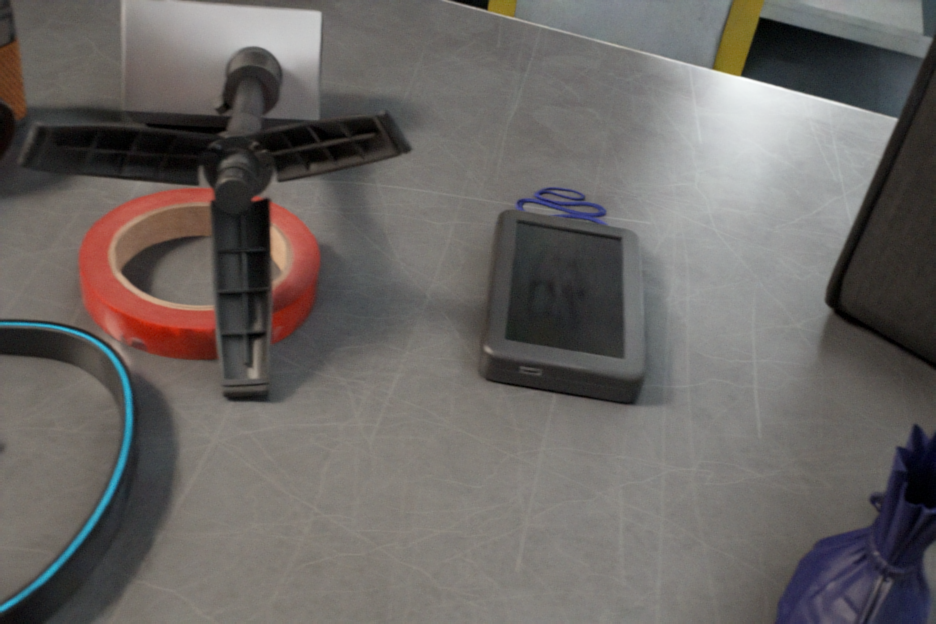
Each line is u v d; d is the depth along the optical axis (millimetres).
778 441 497
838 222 650
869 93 2781
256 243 485
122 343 487
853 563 375
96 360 461
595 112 713
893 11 2718
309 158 466
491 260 567
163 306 483
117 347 485
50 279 513
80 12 720
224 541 413
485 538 431
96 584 391
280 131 456
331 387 484
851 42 3015
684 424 497
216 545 411
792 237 630
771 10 2712
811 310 578
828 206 662
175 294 517
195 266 535
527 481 457
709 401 512
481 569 419
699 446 488
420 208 600
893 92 2805
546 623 405
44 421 446
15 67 586
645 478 468
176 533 413
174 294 517
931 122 484
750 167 685
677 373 524
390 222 586
